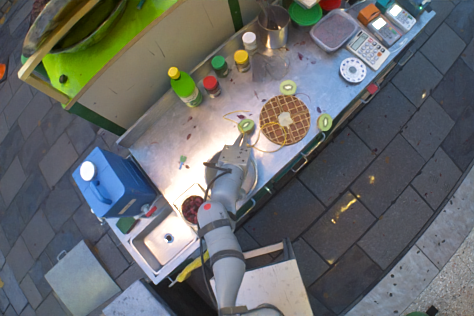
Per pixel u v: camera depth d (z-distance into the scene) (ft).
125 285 5.587
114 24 2.380
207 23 3.124
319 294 5.585
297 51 3.647
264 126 3.398
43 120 6.515
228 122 3.447
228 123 3.444
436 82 6.639
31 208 5.946
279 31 3.270
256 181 3.051
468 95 6.564
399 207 5.980
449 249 5.715
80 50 2.331
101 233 5.863
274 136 3.365
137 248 3.765
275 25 3.523
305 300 3.381
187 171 3.320
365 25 3.715
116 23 2.405
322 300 5.552
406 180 6.112
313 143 5.832
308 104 3.488
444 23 7.054
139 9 2.477
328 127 3.345
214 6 2.972
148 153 3.369
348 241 5.842
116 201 2.626
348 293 5.575
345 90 3.525
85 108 2.536
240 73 3.585
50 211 5.948
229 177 2.541
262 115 3.406
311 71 3.583
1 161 6.240
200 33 3.174
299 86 3.540
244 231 5.917
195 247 3.737
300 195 6.078
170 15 2.572
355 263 5.729
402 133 6.351
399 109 6.481
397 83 6.629
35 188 6.078
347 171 6.179
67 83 2.324
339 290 5.597
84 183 2.663
